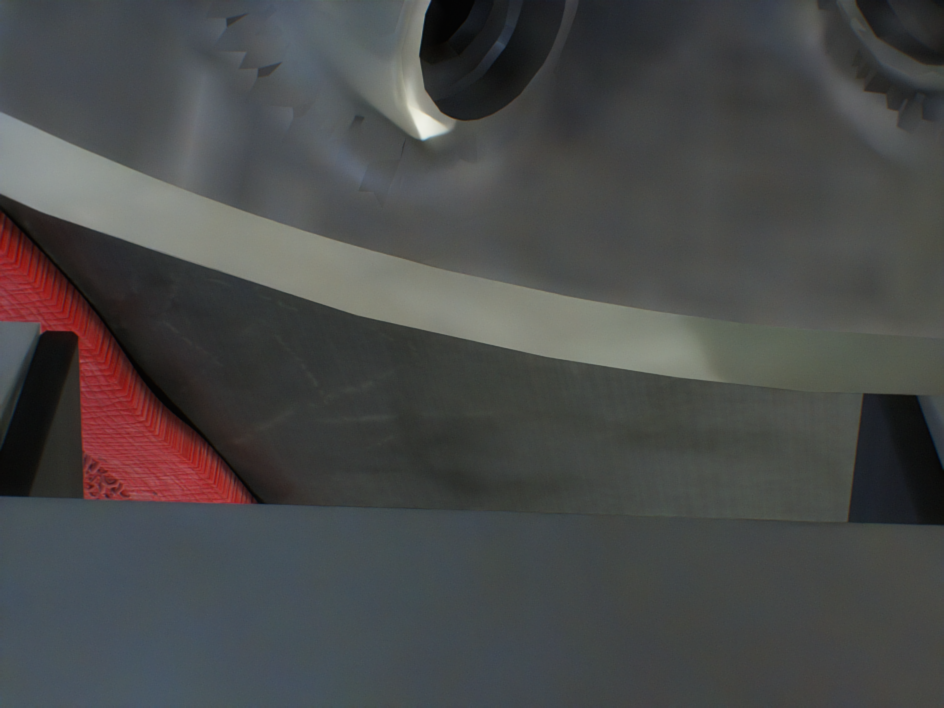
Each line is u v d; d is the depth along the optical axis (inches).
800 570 2.73
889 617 2.65
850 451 12.74
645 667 2.54
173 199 3.74
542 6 3.91
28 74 3.62
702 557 2.74
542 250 3.91
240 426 13.12
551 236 3.93
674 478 13.20
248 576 2.67
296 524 2.77
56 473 4.88
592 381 12.32
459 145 3.86
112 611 2.60
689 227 3.98
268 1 3.80
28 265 11.48
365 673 2.51
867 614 2.65
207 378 12.66
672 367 4.07
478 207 3.91
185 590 2.64
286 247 3.84
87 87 3.68
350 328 12.06
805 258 3.97
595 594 2.66
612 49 4.09
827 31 4.09
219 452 13.42
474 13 3.91
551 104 3.98
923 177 4.03
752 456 12.89
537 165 3.96
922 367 3.99
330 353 12.31
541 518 2.80
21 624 2.57
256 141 3.80
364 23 3.67
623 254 3.94
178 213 3.78
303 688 2.48
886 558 2.76
